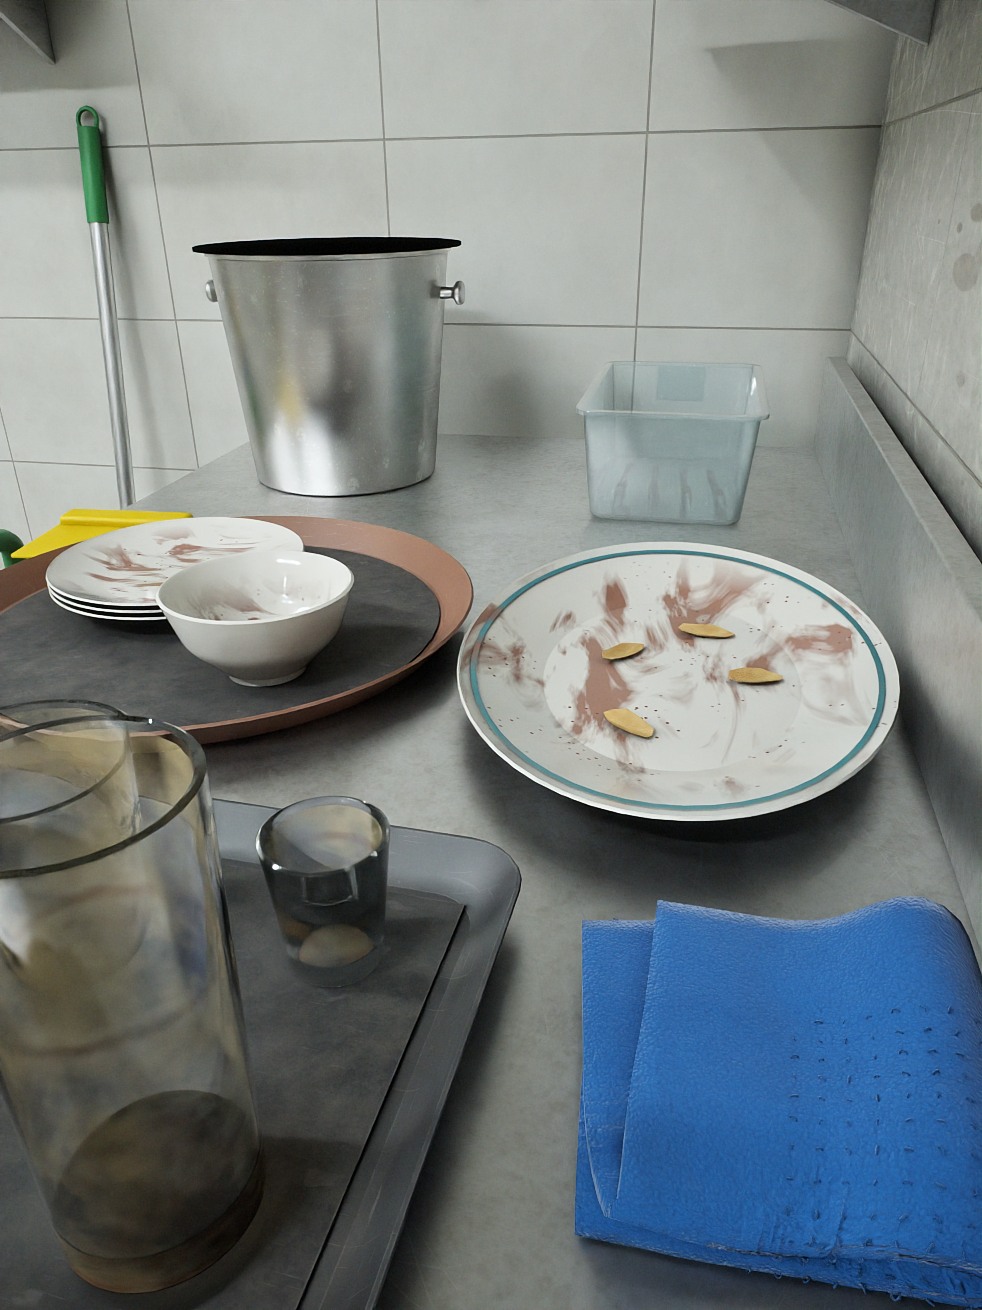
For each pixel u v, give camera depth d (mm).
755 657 593
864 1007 309
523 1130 304
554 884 410
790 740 497
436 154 1084
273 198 1145
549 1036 337
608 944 355
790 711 531
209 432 1303
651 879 412
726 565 693
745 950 342
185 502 923
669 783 457
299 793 475
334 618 548
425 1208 281
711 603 664
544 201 1081
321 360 859
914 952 317
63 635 636
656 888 407
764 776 457
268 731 523
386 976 356
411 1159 276
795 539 802
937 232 681
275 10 1055
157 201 1178
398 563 749
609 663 588
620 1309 255
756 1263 260
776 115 995
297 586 610
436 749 510
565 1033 338
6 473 1405
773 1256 253
